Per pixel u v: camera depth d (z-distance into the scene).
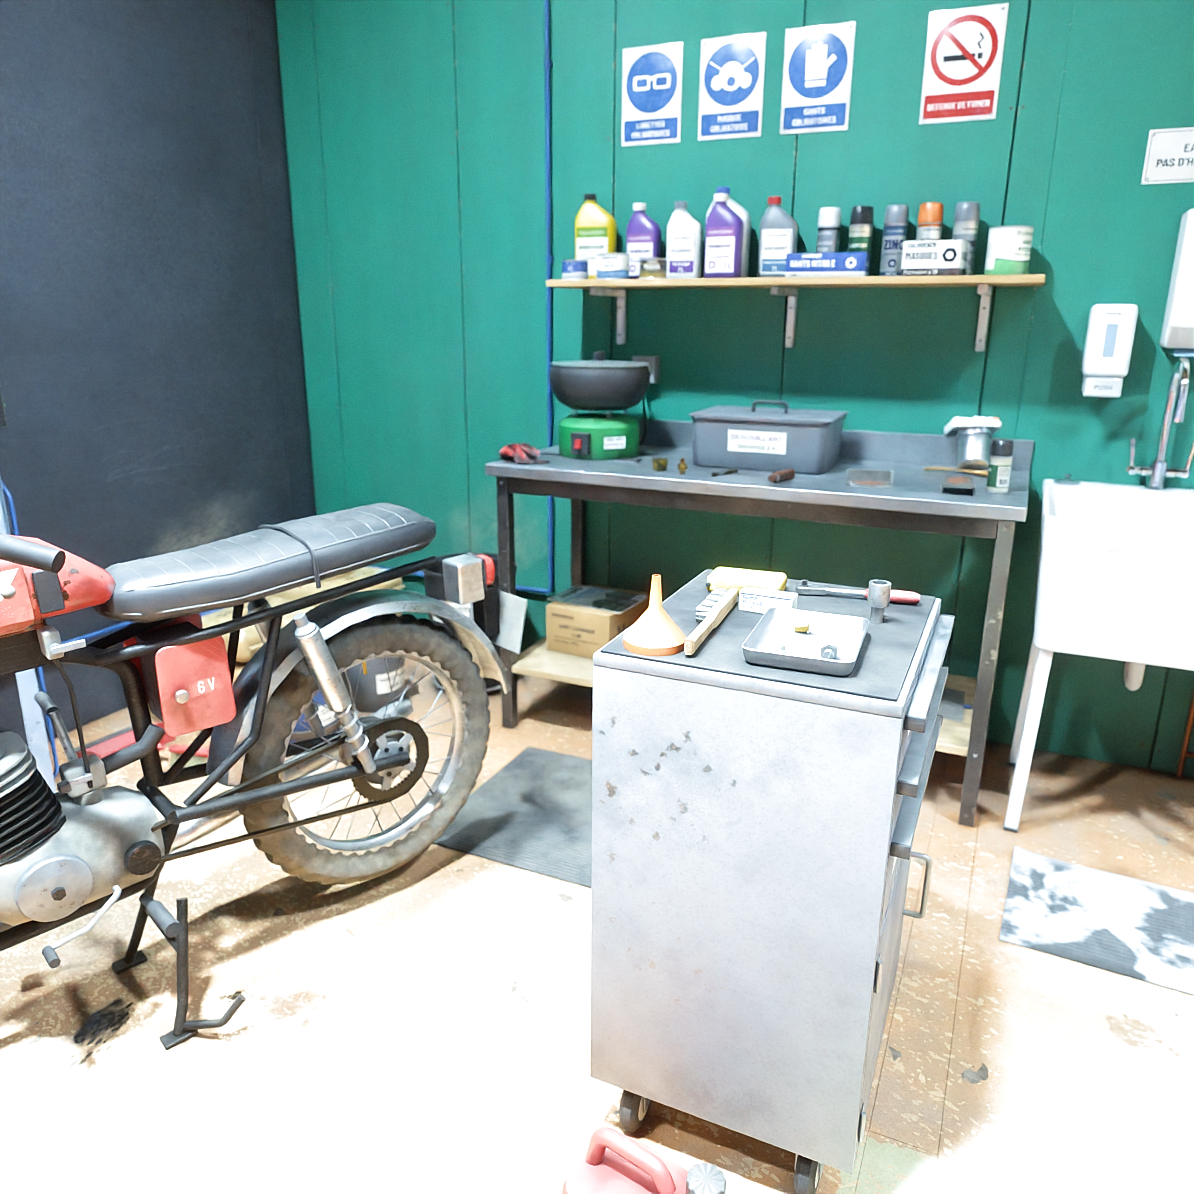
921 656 1.301
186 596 1.614
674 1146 1.520
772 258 2.796
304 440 3.825
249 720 1.793
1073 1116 1.582
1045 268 2.587
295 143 3.515
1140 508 2.531
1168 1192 1.446
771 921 1.284
